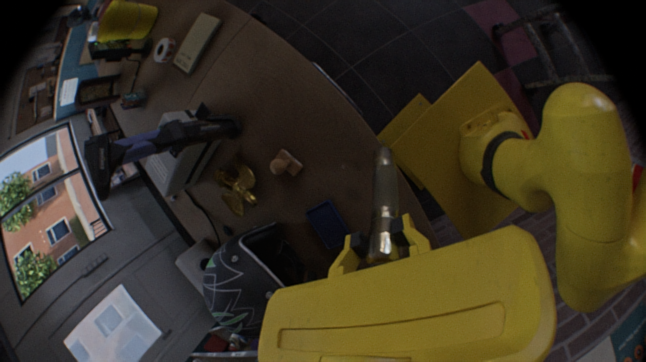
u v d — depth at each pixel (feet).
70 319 2.893
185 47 0.960
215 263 1.235
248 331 1.190
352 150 1.218
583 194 0.165
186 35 0.909
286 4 2.237
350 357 0.269
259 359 0.457
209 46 0.979
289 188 1.515
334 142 1.226
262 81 1.106
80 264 3.776
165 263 6.626
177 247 7.274
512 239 0.216
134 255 5.642
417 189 3.895
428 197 3.888
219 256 1.262
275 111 1.217
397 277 0.346
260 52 0.972
